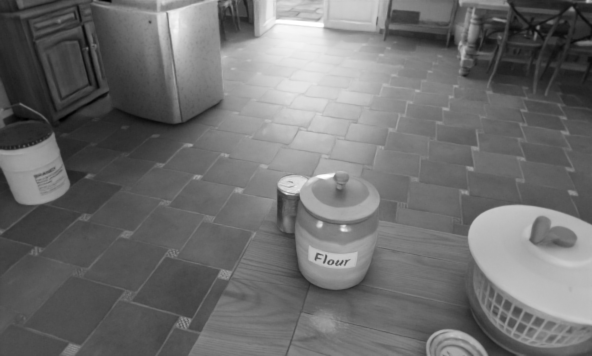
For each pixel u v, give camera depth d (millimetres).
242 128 3351
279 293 773
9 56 3033
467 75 4490
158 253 2154
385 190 2660
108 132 3264
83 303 1875
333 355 667
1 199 2515
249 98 3861
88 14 3414
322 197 713
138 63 3127
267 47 5221
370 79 4329
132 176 2749
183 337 1740
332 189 728
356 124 3444
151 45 2995
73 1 3211
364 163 2931
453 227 2364
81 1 3289
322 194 719
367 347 680
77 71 3389
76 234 2263
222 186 2670
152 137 3208
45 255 2124
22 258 2105
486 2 3962
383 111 3671
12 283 1963
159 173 2785
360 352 672
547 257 608
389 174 2817
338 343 686
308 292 776
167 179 2726
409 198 2591
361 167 2887
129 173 2779
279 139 3206
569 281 580
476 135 3319
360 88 4113
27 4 2920
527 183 2752
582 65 4280
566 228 635
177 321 1808
